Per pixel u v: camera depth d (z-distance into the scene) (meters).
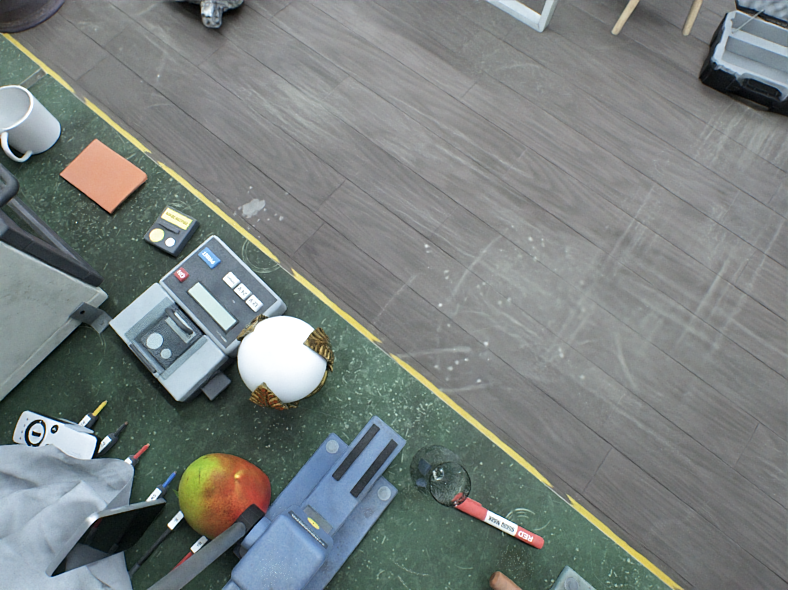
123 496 0.620
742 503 1.379
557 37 1.917
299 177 1.711
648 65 1.875
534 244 1.633
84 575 0.576
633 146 1.757
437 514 0.660
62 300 0.662
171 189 0.817
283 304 0.719
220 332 0.688
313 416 0.701
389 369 0.722
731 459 1.417
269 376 0.541
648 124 1.788
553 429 1.444
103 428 0.694
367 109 1.803
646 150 1.752
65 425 0.656
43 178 0.823
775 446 1.429
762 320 1.552
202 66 1.865
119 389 0.711
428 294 1.576
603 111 1.805
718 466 1.411
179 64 1.868
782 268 1.609
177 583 0.359
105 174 0.812
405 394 0.711
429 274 1.598
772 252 1.627
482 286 1.585
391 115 1.795
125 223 0.797
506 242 1.635
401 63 1.872
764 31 1.846
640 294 1.578
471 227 1.652
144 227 0.794
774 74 1.845
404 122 1.786
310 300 0.756
